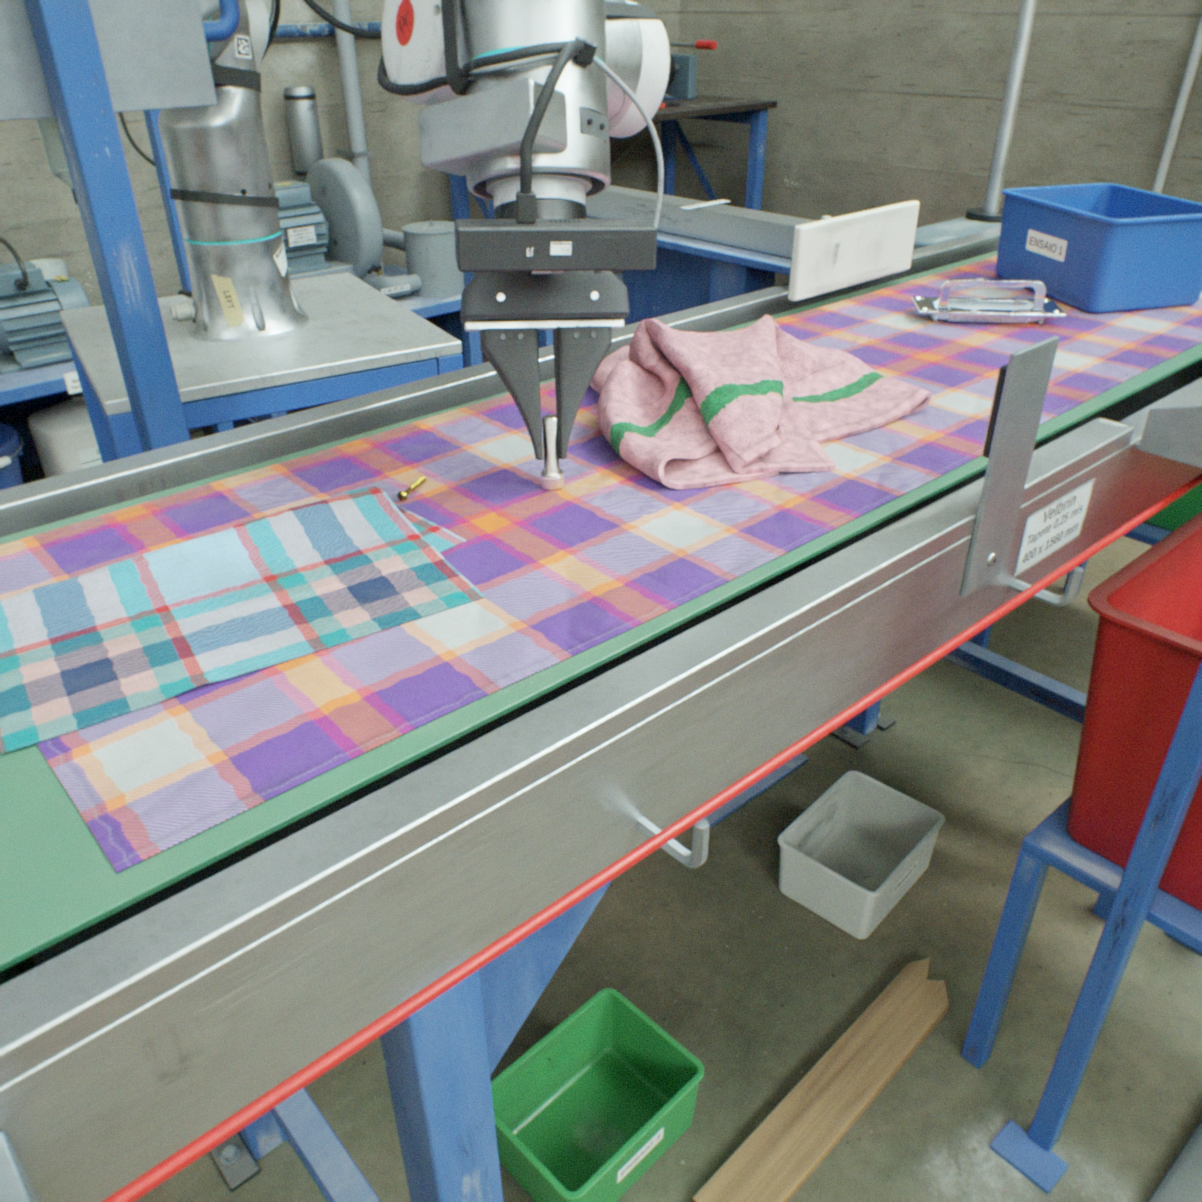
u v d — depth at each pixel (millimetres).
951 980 1319
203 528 684
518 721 481
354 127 2864
